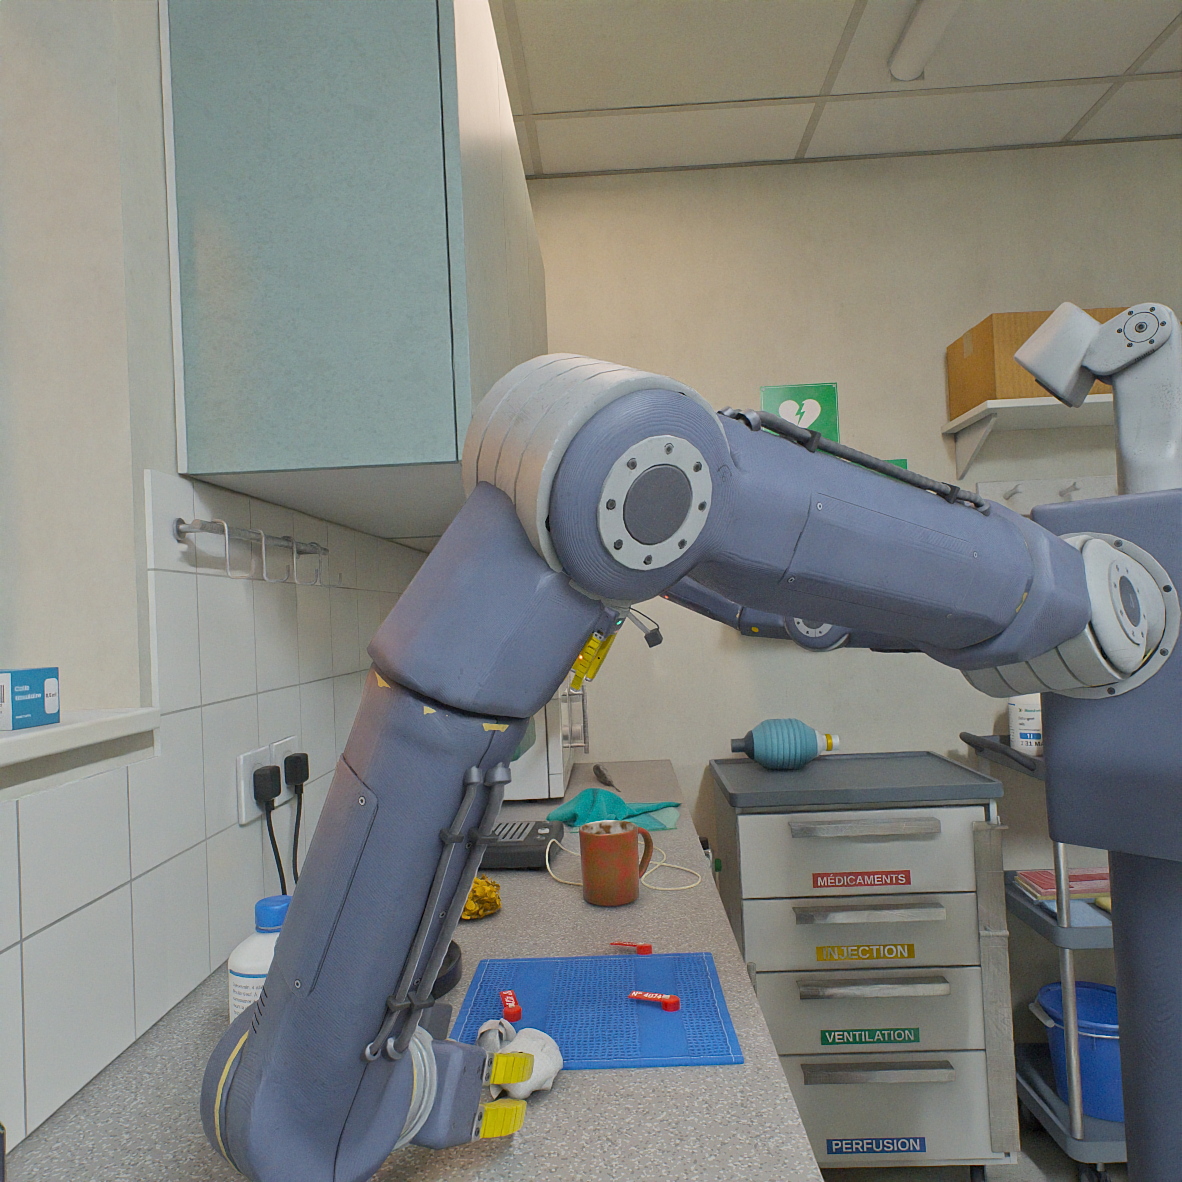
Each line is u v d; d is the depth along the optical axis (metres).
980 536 0.529
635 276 2.268
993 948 1.765
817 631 1.207
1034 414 2.051
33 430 0.875
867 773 1.993
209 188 0.961
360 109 0.958
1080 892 2.009
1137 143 2.237
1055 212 2.240
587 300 2.271
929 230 2.249
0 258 0.879
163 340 0.945
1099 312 1.970
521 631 0.365
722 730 2.241
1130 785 0.715
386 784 0.377
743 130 2.099
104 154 0.878
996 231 2.244
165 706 0.899
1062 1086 1.960
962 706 2.225
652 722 2.247
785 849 1.788
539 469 0.347
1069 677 0.630
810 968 1.783
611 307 2.269
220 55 0.964
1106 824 0.747
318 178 0.958
